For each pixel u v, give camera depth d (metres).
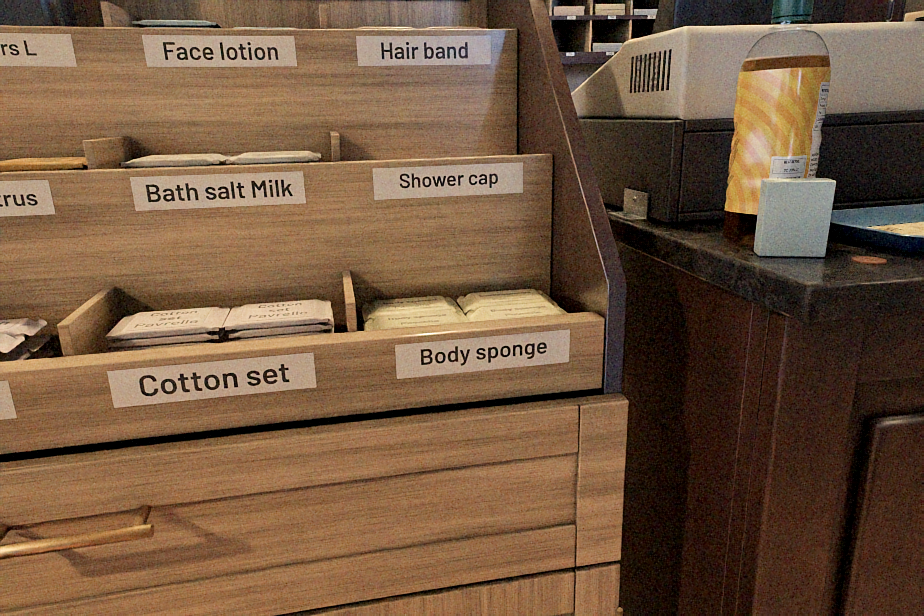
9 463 0.492
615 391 0.582
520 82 0.749
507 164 0.651
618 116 0.820
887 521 0.594
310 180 0.619
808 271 0.497
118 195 0.591
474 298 0.650
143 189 0.593
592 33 2.575
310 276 0.644
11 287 0.596
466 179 0.647
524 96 0.739
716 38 0.664
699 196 0.696
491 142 0.772
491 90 0.755
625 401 0.566
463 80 0.746
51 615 0.518
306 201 0.624
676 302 0.664
